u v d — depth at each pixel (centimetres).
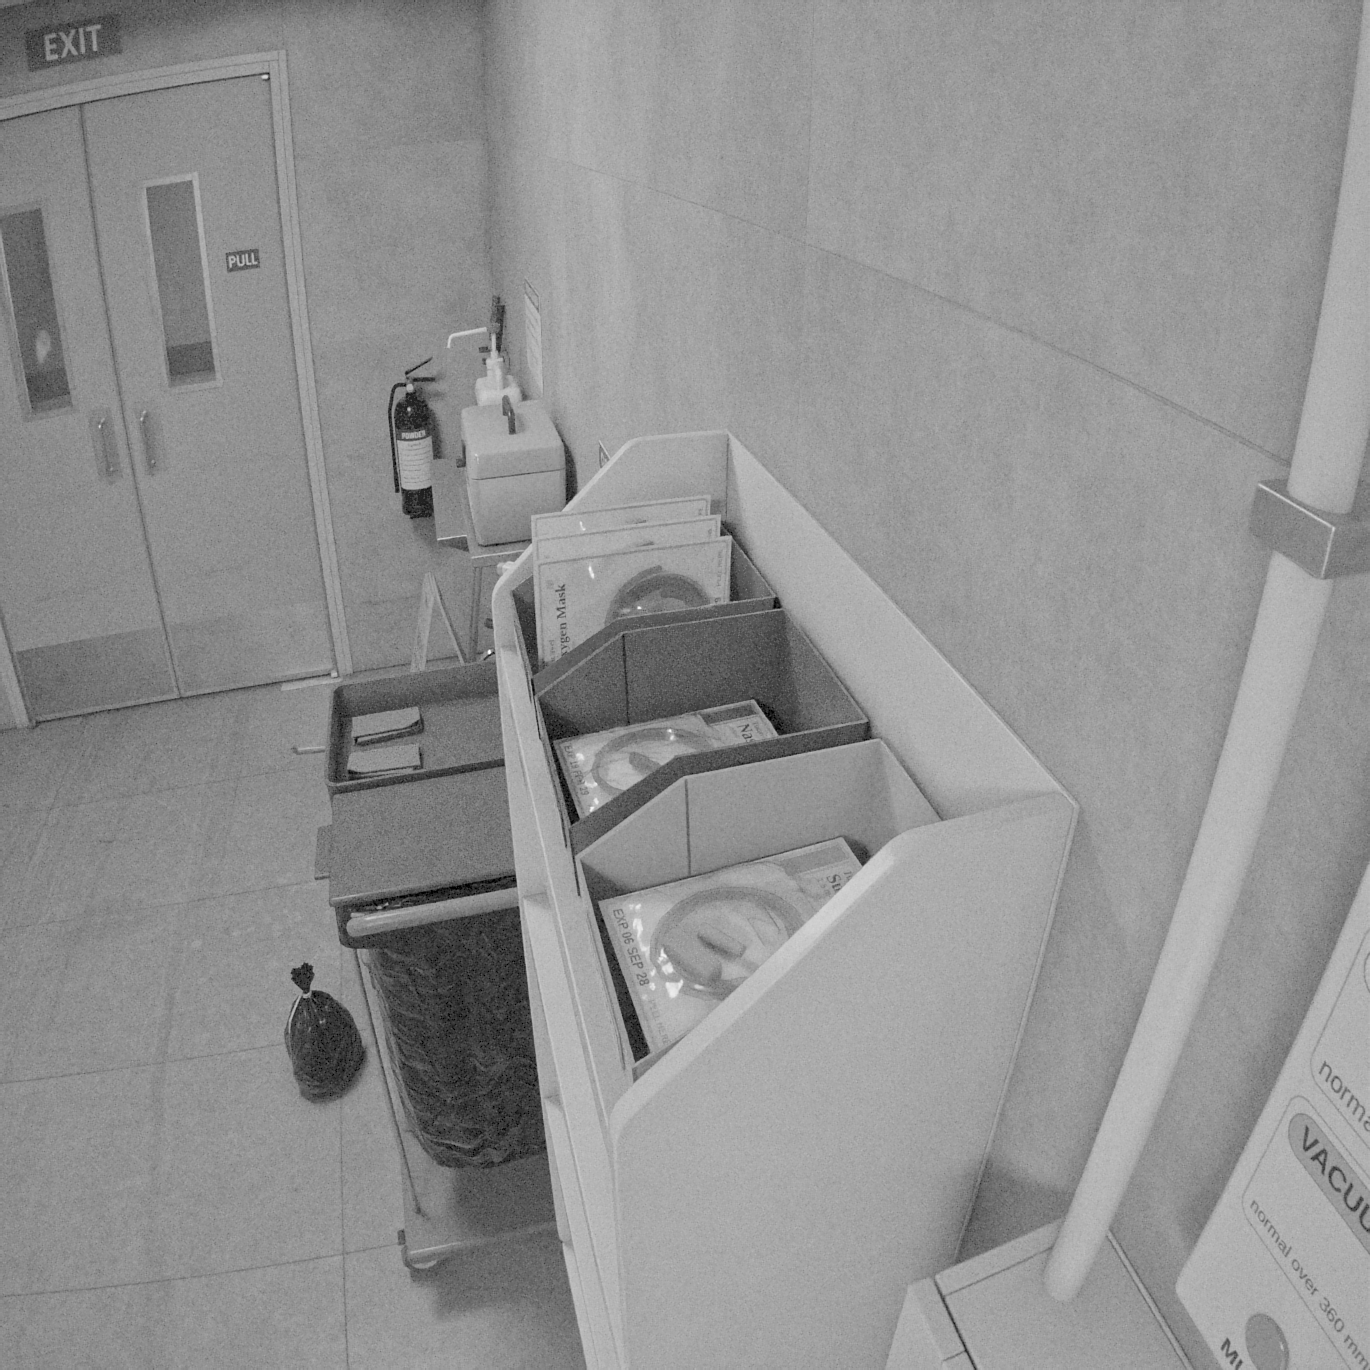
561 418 204.4
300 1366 167.9
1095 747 44.4
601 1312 99.7
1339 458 24.1
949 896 45.5
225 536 351.2
